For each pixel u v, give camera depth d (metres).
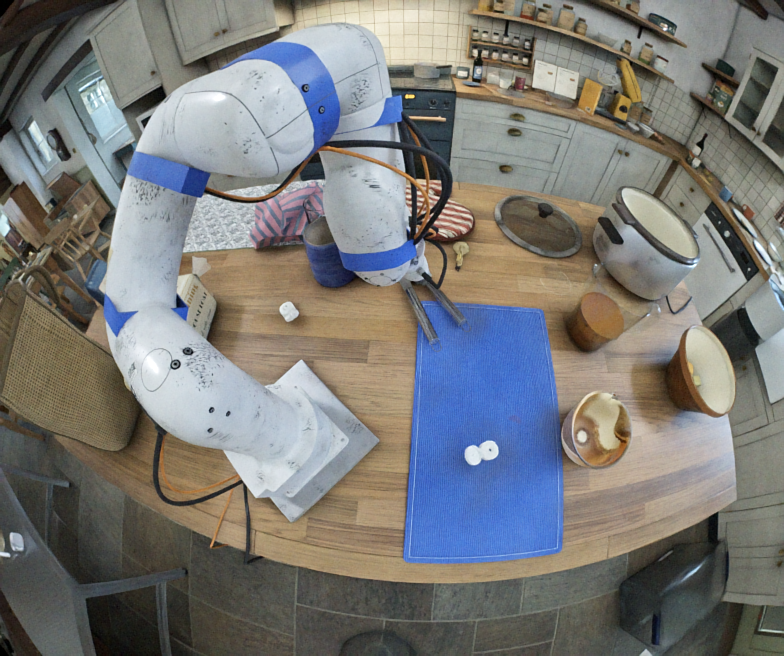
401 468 0.390
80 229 1.108
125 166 2.553
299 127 0.128
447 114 1.406
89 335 0.497
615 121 1.324
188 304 0.421
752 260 0.770
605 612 0.737
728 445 0.347
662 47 0.814
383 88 0.169
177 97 0.108
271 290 0.547
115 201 2.389
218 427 0.172
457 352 0.477
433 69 1.368
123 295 0.164
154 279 0.188
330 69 0.125
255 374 0.459
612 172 1.534
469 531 0.340
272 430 0.254
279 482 0.294
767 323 0.582
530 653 0.684
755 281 0.769
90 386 0.276
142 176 0.136
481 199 0.690
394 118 0.194
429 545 0.331
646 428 0.397
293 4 1.004
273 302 0.533
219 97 0.094
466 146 1.612
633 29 0.811
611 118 1.311
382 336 0.495
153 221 0.166
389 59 1.475
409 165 0.231
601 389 0.440
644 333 0.495
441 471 0.385
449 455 0.396
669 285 0.460
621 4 0.672
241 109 0.098
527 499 0.358
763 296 0.595
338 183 0.225
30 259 1.049
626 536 0.307
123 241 0.152
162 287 0.199
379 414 0.430
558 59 1.271
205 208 0.718
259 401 0.230
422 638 0.783
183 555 0.890
